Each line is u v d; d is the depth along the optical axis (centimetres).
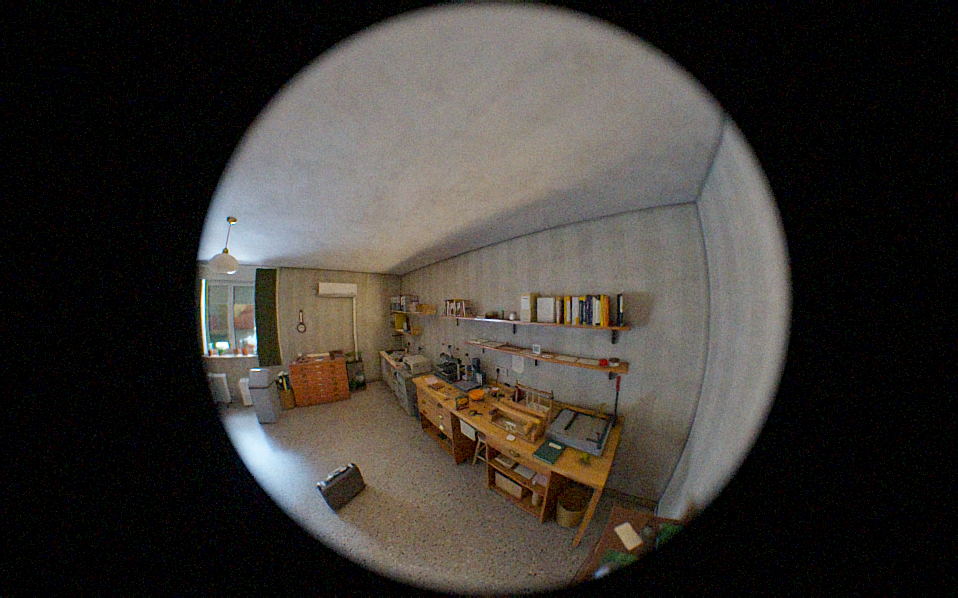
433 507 107.8
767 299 26.2
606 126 50.6
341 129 45.4
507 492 123.6
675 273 96.8
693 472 50.0
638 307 115.3
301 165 55.0
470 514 104.3
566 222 150.1
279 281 233.2
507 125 56.9
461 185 99.4
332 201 93.8
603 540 33.7
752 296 35.5
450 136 61.7
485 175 90.6
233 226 72.8
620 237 123.6
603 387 129.8
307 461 114.3
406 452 176.5
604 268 133.4
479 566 56.5
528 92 41.6
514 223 157.3
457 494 125.8
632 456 103.7
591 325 122.6
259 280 185.3
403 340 407.8
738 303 46.2
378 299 391.6
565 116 49.9
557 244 161.7
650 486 85.9
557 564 53.5
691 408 81.0
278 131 31.5
